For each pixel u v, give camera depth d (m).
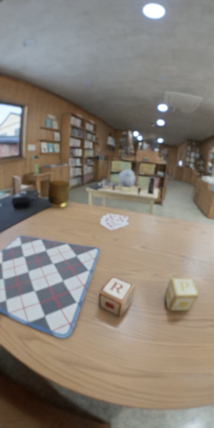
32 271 0.213
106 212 0.492
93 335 0.133
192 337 0.125
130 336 0.134
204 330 0.130
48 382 0.381
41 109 2.565
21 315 0.136
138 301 0.183
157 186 3.118
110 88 2.621
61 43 0.919
